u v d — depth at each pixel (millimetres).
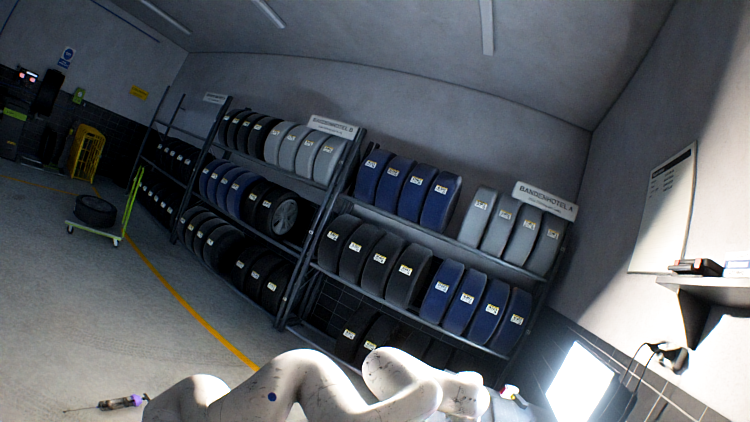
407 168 2813
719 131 538
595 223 1985
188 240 3603
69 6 2385
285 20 3312
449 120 3417
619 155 1792
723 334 348
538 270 2338
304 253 3047
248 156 3567
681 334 562
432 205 2631
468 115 3350
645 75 1380
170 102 5517
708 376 338
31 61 2197
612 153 1976
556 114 2939
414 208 2714
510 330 2249
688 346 480
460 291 2455
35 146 2984
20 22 1573
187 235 3603
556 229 2267
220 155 4568
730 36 362
